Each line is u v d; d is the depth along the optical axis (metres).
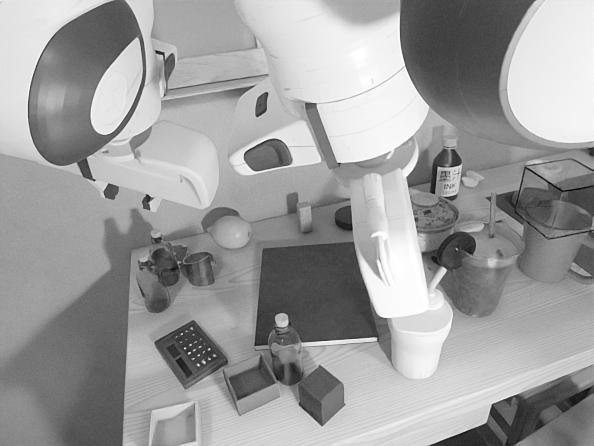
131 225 0.799
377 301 0.269
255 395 0.495
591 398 0.648
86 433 1.024
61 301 0.831
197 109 0.732
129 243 0.815
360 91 0.212
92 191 0.745
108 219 0.779
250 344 0.594
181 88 0.719
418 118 0.244
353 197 0.272
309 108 0.220
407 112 0.234
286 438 0.472
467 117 0.132
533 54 0.101
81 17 0.225
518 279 0.664
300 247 0.766
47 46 0.208
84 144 0.245
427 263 0.716
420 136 0.898
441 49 0.117
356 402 0.503
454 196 0.875
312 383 0.482
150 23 0.308
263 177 0.834
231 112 0.753
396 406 0.495
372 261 0.247
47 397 0.935
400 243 0.242
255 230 0.844
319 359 0.562
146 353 0.593
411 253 0.241
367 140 0.237
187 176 0.399
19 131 0.218
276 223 0.861
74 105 0.223
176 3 0.674
